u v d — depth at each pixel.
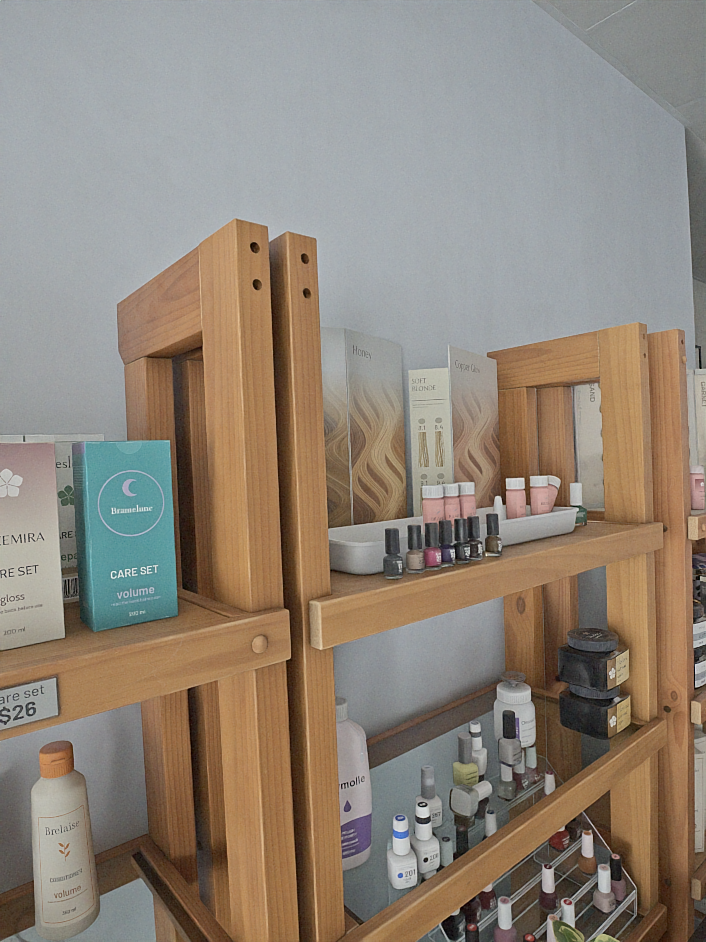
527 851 0.762
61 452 0.573
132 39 0.812
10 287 0.715
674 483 1.103
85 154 0.772
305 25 1.004
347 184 1.059
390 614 0.610
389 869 0.665
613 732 0.976
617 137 1.725
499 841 0.728
